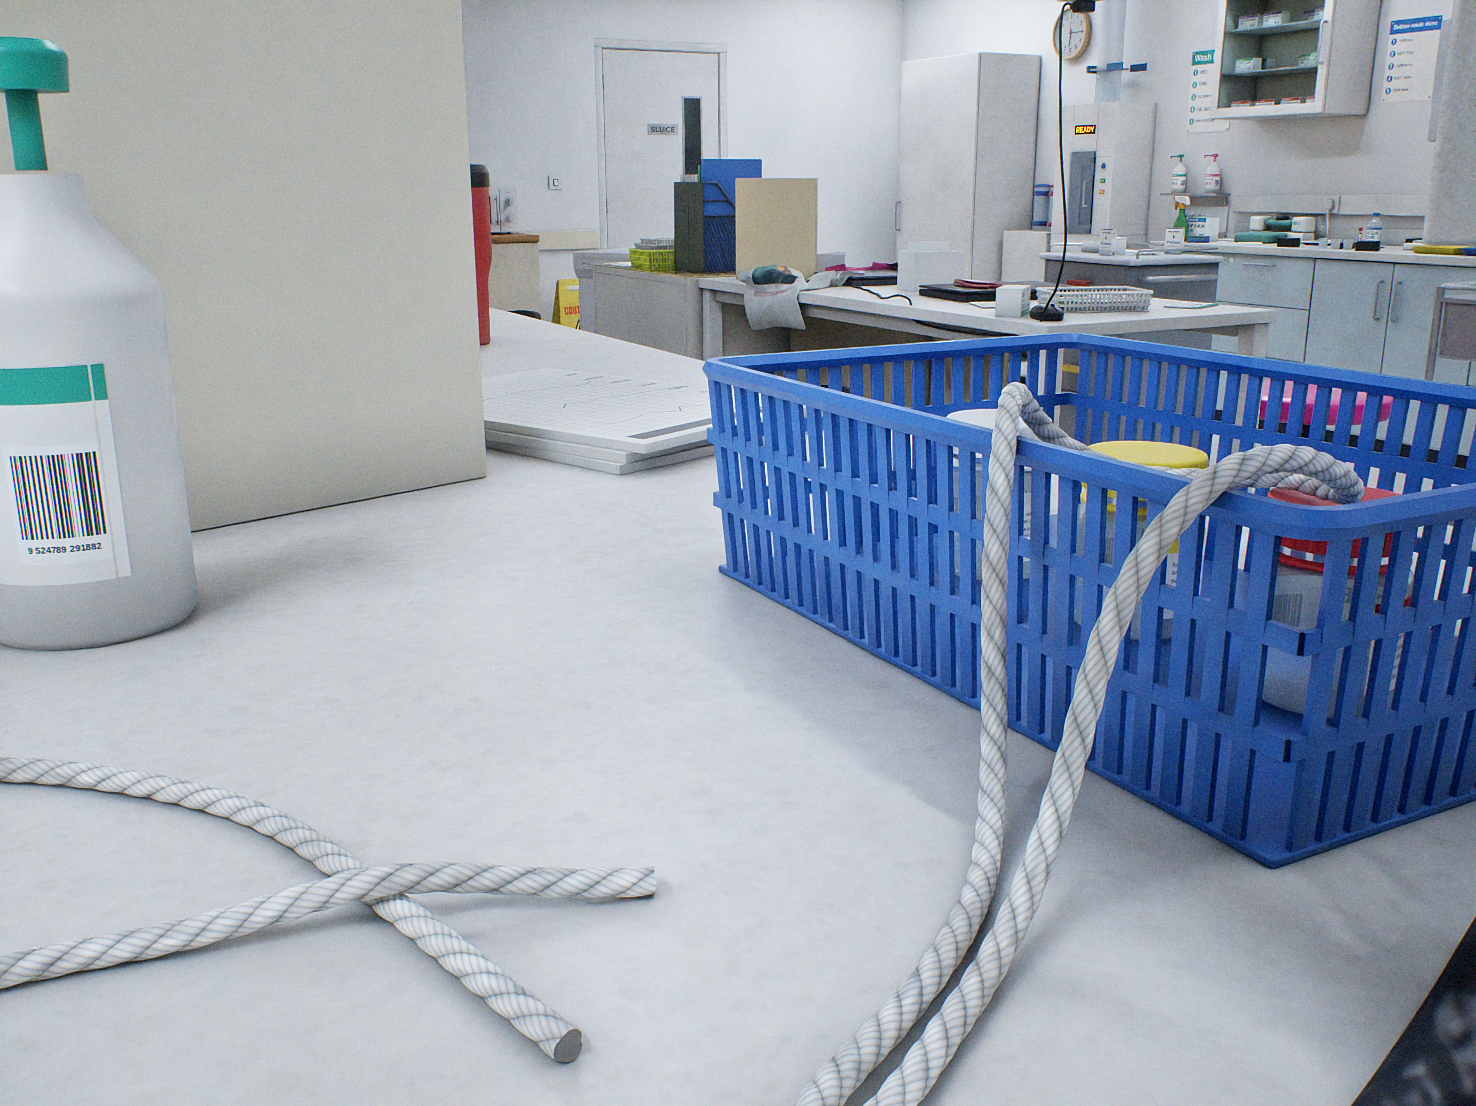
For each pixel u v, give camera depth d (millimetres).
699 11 8700
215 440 626
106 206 573
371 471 688
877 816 345
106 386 454
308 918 298
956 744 389
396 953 285
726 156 9031
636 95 8648
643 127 8722
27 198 447
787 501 497
